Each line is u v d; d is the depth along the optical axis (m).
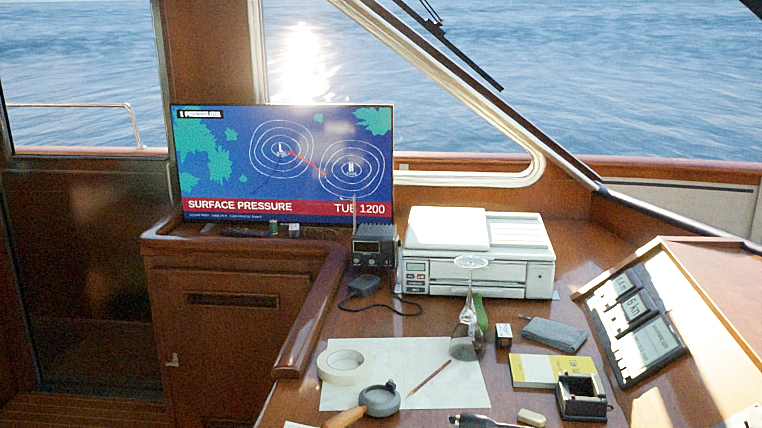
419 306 1.575
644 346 1.251
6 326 2.638
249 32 2.105
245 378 2.085
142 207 2.457
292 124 1.993
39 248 2.574
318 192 2.060
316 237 2.019
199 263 1.984
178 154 2.072
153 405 2.644
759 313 1.180
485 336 1.439
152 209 2.454
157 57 2.246
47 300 2.656
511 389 1.244
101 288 2.604
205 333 2.044
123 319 2.643
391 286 1.693
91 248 2.545
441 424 1.145
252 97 2.184
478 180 2.184
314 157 2.022
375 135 1.975
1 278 2.555
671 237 1.536
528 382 1.247
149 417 2.568
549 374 1.269
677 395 1.106
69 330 2.691
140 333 2.654
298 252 1.906
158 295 2.015
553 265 1.560
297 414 1.177
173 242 1.950
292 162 2.036
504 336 1.370
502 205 2.212
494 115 2.082
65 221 2.517
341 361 1.346
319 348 1.398
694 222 1.662
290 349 1.339
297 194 2.071
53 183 2.466
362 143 1.988
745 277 1.341
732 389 1.029
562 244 1.965
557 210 2.195
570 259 1.853
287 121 1.992
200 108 2.010
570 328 1.430
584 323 1.491
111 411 2.607
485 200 2.213
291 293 1.957
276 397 1.227
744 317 1.159
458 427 1.136
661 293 1.372
